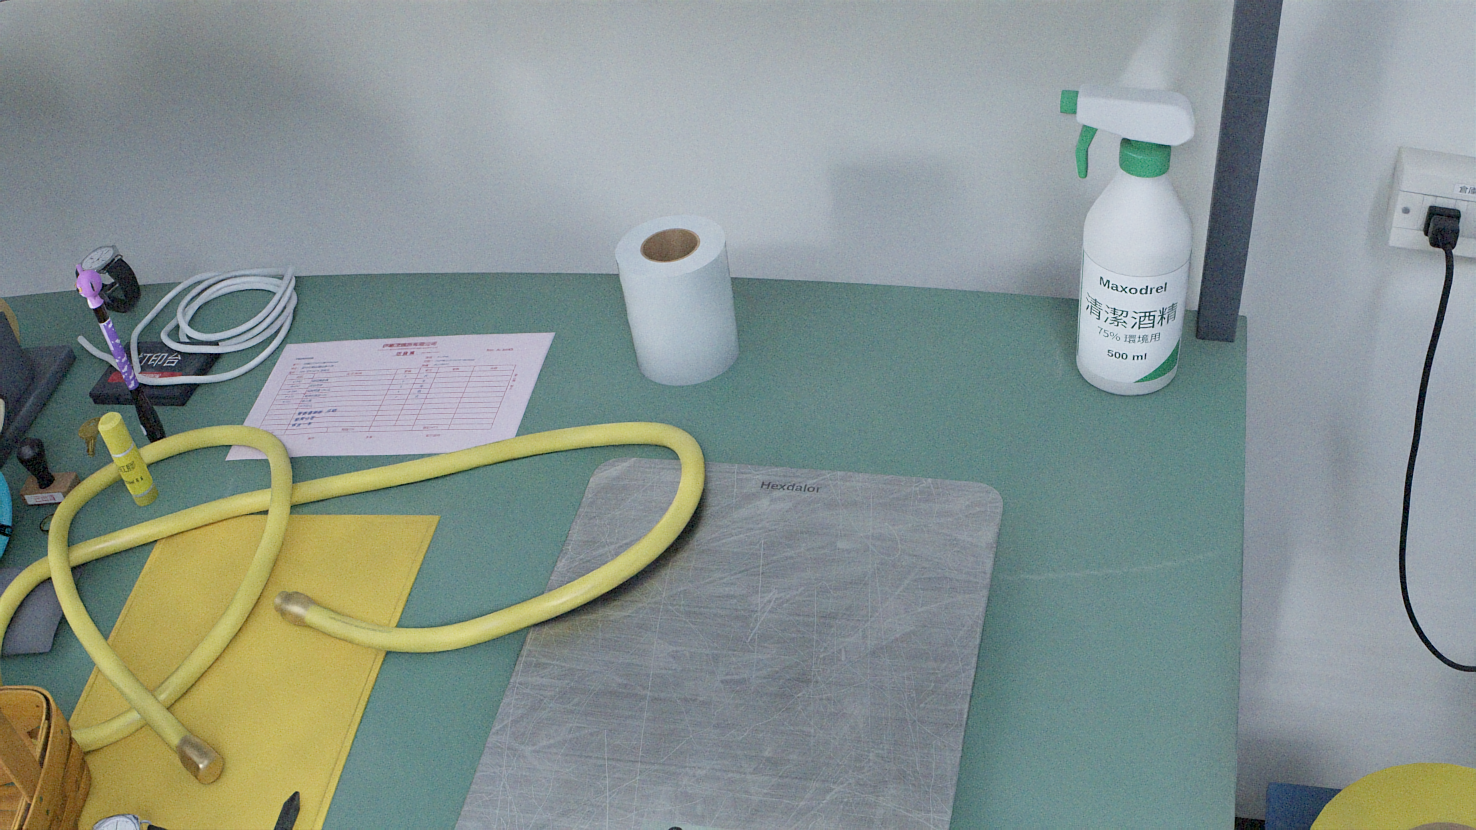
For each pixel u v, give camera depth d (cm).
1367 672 155.7
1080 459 104.0
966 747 90.3
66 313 118.6
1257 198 110.9
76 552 96.6
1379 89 101.1
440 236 122.0
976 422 106.1
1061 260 118.4
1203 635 95.1
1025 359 110.0
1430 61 98.3
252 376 111.3
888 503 97.4
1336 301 117.9
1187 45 100.5
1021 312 113.2
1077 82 104.4
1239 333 112.1
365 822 87.3
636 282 101.2
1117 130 91.9
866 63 105.0
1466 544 138.4
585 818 83.8
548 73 107.5
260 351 113.1
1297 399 127.2
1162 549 99.2
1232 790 88.6
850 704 88.2
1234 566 98.4
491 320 113.8
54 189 117.5
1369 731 163.7
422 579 98.2
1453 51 97.2
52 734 80.7
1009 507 101.3
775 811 84.1
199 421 108.5
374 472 102.0
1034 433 105.5
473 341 112.3
